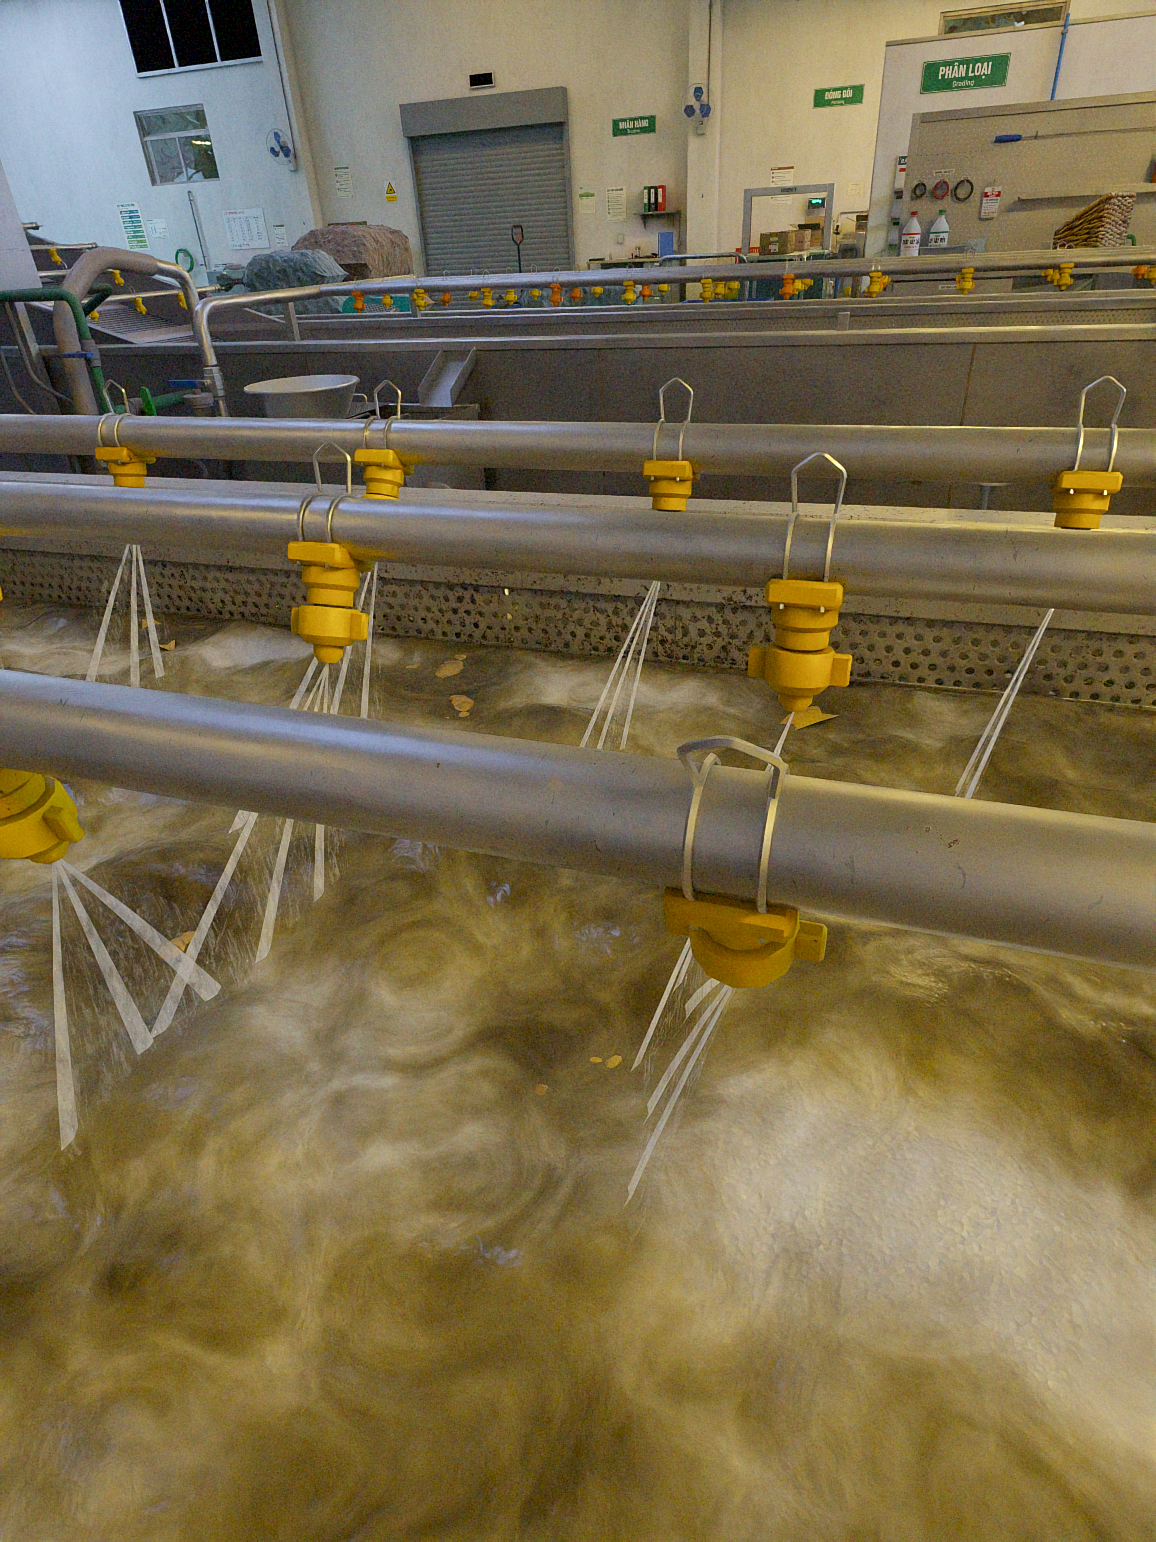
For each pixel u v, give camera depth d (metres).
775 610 0.408
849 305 3.257
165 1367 0.341
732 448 0.587
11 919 0.562
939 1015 0.459
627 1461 0.309
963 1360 0.324
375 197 13.555
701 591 0.834
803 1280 0.358
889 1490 0.299
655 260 12.133
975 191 4.334
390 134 13.031
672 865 0.213
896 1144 0.415
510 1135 0.430
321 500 0.471
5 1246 0.386
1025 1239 0.366
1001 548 0.364
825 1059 0.452
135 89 13.927
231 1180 0.405
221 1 12.863
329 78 12.919
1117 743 0.712
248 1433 0.324
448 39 12.172
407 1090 0.446
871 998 0.473
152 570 1.059
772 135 11.516
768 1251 0.373
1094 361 2.232
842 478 0.384
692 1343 0.341
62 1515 0.302
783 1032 0.467
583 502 1.003
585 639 0.909
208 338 2.712
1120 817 0.615
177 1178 0.404
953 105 6.844
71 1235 0.391
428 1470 0.315
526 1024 0.489
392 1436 0.324
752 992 0.502
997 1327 0.335
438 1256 0.367
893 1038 0.452
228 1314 0.353
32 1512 0.304
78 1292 0.365
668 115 11.779
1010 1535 0.287
